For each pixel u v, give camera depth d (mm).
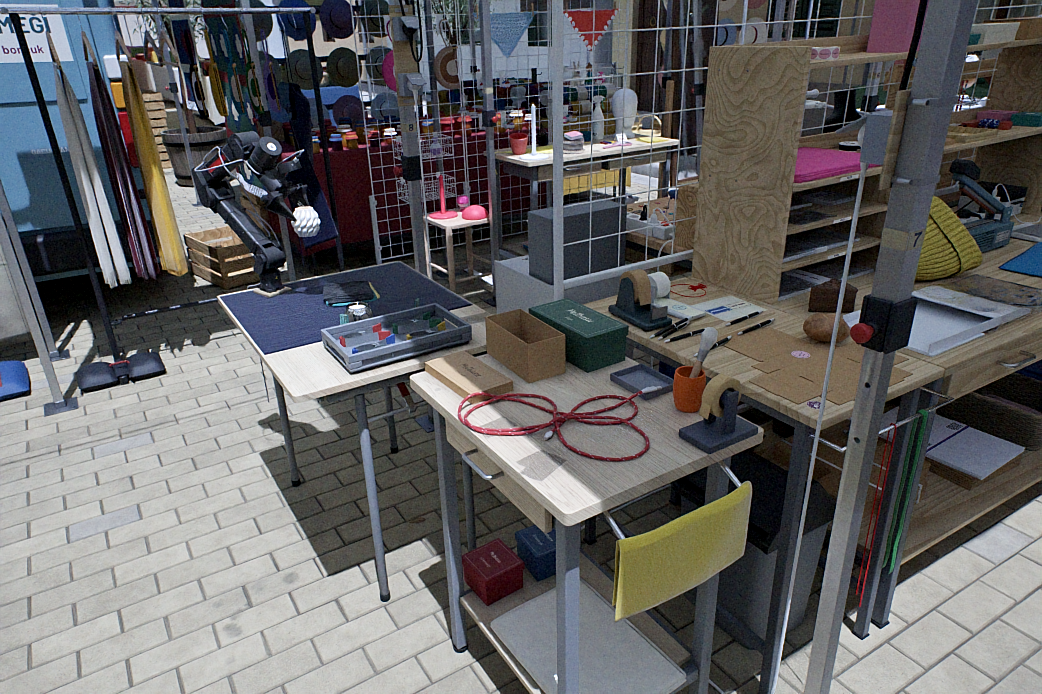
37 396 3179
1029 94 2467
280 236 5407
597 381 1489
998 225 2175
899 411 1571
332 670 1773
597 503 1116
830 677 1396
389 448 2690
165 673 1787
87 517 2371
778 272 1812
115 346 3396
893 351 1099
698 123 4839
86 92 3626
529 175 4038
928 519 1957
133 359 3334
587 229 2364
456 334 1776
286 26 6208
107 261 3157
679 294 1939
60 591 2065
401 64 2287
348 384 1635
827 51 1860
